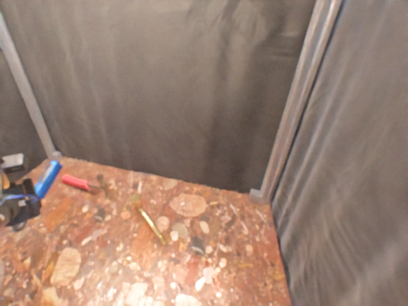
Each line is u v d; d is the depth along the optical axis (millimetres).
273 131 637
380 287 245
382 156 268
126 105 791
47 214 766
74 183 860
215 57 588
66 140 1058
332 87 424
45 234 687
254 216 699
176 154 827
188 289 512
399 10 268
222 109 665
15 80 897
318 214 423
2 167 415
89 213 758
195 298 494
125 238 654
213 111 676
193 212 731
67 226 711
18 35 824
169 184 876
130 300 499
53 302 505
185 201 781
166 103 721
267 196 728
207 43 581
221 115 677
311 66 485
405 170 237
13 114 921
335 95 398
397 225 243
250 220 685
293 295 476
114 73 743
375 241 271
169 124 761
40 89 939
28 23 770
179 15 566
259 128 656
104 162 1036
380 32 297
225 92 633
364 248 288
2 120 871
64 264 590
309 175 475
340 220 338
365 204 290
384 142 268
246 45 544
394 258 237
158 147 845
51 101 946
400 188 242
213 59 593
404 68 256
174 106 717
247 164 741
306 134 514
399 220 241
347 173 342
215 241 625
